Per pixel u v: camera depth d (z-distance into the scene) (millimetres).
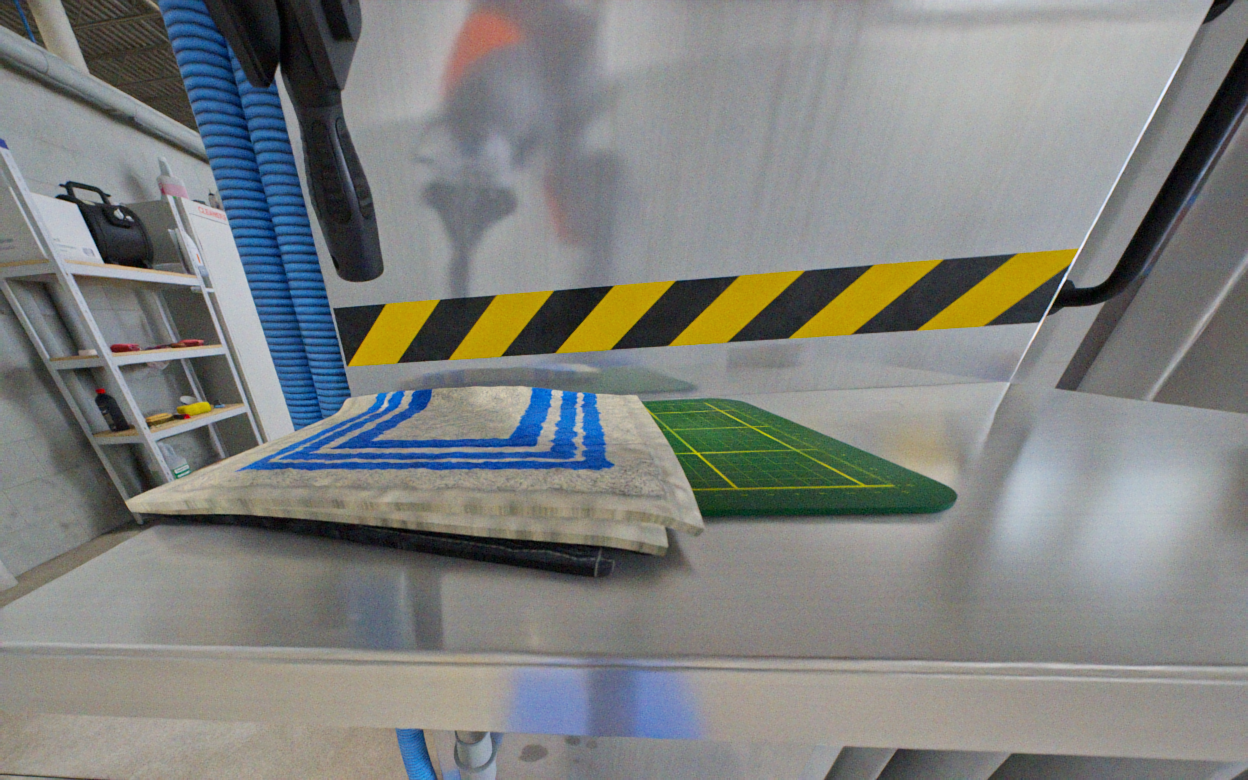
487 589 119
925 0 239
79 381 2238
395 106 282
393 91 279
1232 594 97
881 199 284
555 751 641
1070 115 257
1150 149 314
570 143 284
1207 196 1081
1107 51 243
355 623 109
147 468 2540
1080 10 236
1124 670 82
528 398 282
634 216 301
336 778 964
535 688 100
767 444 214
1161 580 104
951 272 301
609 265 317
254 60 136
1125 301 1184
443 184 301
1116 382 1292
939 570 113
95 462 2311
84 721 1160
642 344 342
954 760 630
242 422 3073
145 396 2611
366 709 110
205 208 2575
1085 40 241
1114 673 83
